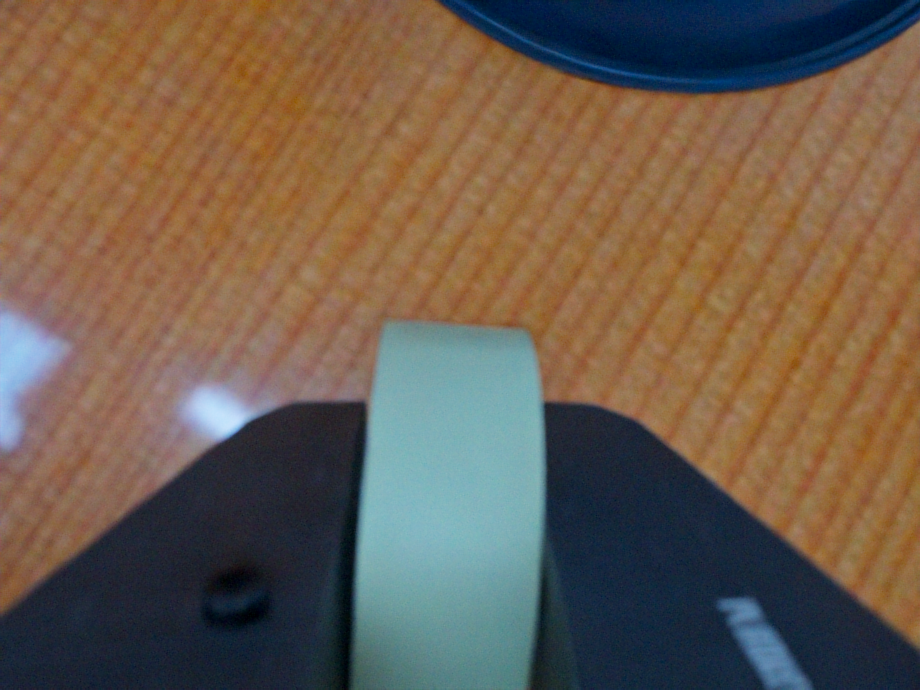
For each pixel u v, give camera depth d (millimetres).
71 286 137
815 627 67
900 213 147
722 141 147
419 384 88
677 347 141
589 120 147
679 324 142
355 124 144
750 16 139
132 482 132
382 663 81
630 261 143
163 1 145
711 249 144
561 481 87
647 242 144
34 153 140
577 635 65
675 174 146
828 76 151
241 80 144
